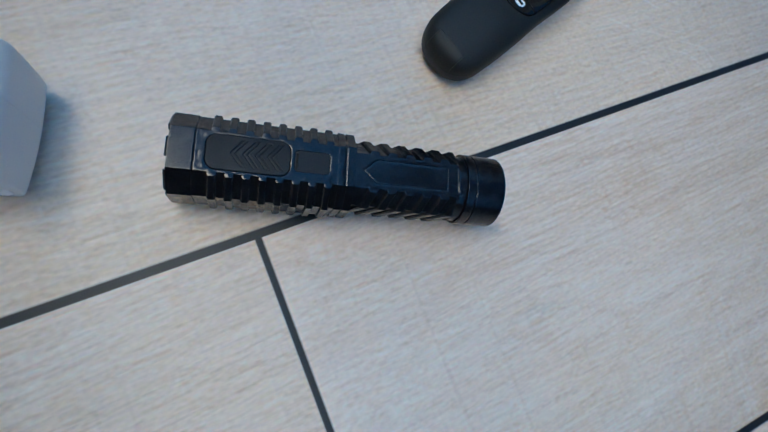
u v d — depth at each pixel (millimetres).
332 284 223
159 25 223
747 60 314
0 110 163
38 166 201
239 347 208
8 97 166
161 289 204
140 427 194
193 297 207
